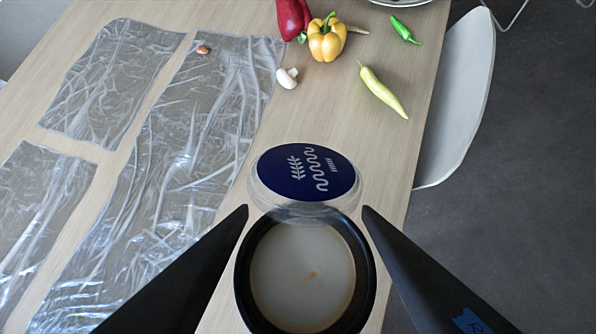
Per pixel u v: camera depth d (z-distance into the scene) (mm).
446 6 546
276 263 131
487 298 985
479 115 394
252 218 443
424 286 76
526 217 1063
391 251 96
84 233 475
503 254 1028
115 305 423
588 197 1058
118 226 470
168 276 78
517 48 1337
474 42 489
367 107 488
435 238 1080
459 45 535
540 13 1392
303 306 123
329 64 534
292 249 135
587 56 1271
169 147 515
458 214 1100
